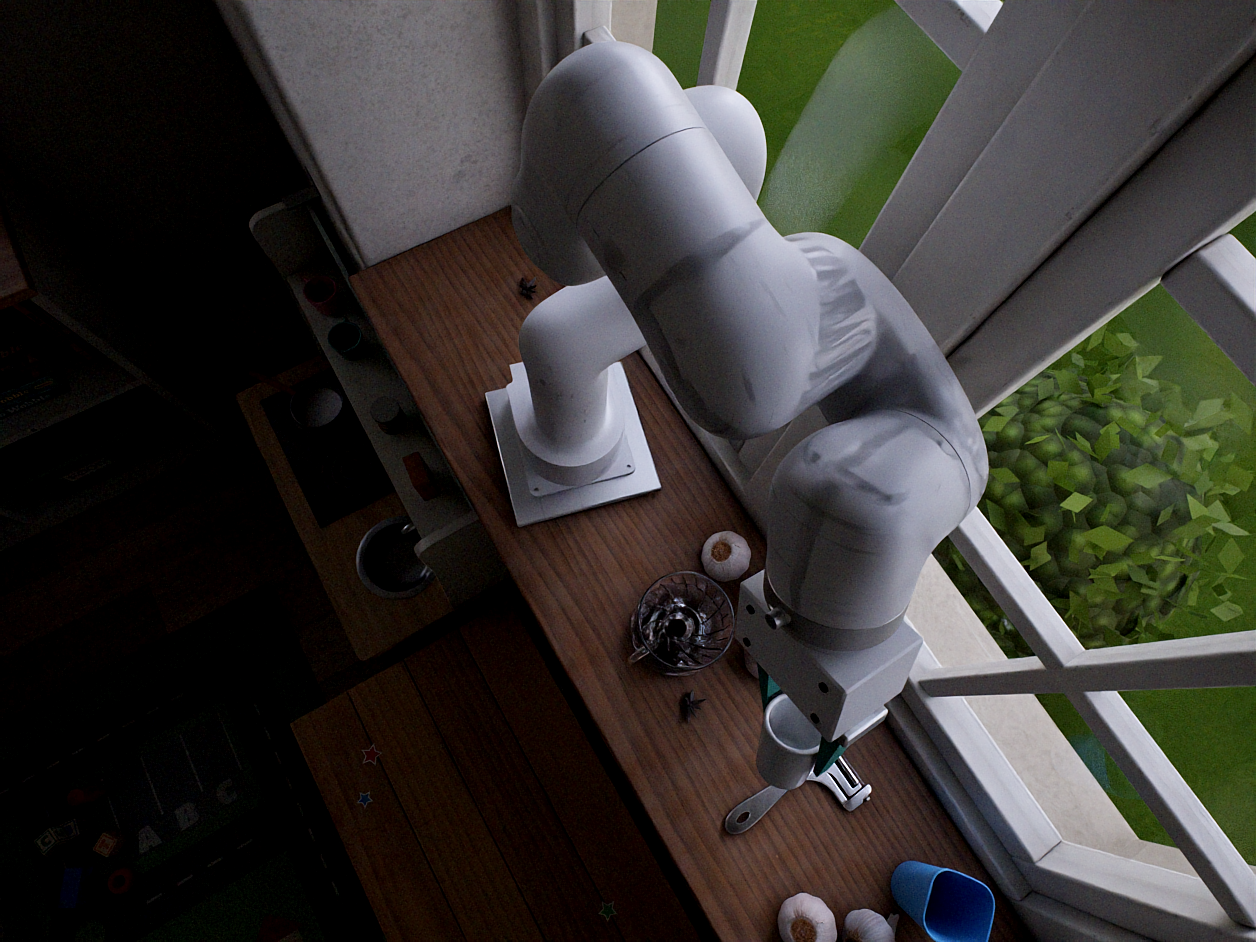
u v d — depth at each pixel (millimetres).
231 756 1616
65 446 1720
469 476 832
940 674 684
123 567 1743
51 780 1570
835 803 741
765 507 784
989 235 339
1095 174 279
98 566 1740
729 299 297
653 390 887
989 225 336
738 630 437
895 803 745
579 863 1163
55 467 1562
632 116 298
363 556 1281
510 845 1164
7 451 1629
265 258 1891
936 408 330
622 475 832
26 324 1410
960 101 337
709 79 524
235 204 1697
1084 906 620
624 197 303
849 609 326
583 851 1170
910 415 333
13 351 1389
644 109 299
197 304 1884
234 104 1487
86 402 1443
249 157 1611
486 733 1220
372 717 1215
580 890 1150
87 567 1737
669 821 724
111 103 1352
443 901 1130
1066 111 277
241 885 1531
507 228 952
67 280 1315
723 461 834
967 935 641
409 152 797
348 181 785
